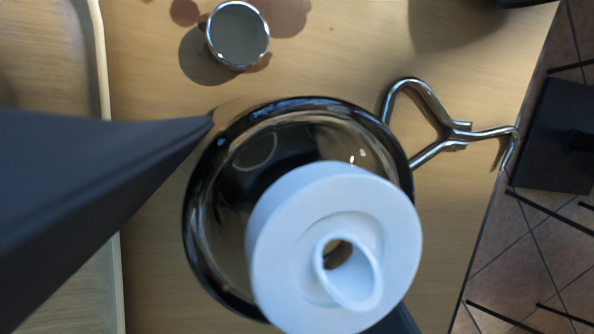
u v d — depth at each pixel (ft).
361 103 0.657
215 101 0.578
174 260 0.635
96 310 0.603
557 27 3.596
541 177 4.034
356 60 0.630
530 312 4.798
